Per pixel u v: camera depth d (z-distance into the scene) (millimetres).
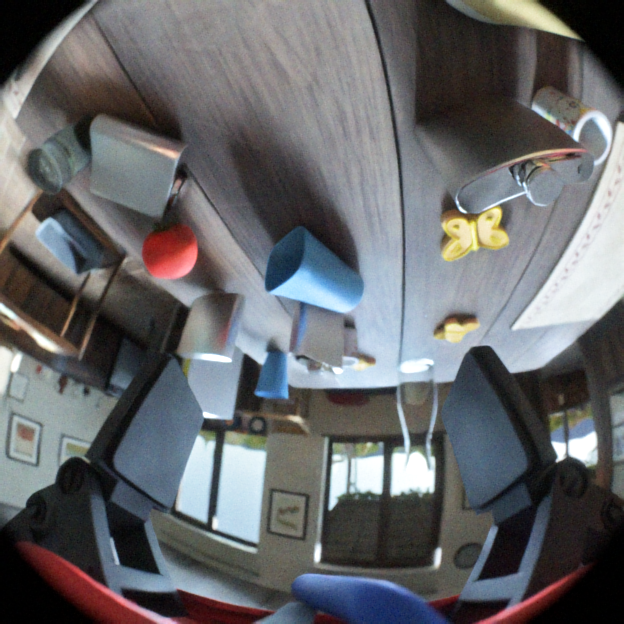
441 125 121
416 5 61
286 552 1732
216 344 302
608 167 93
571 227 178
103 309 2249
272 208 230
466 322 376
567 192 146
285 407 2616
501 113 91
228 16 76
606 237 160
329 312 369
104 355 2322
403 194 203
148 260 206
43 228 900
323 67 114
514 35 52
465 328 384
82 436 2053
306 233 232
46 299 1614
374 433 2218
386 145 164
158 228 218
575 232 180
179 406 65
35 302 1480
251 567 1657
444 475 1859
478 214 195
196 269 320
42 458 1363
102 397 2530
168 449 55
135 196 185
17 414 1223
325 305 275
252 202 224
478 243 225
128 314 2284
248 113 147
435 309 363
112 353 2446
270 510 2016
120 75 96
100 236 1087
